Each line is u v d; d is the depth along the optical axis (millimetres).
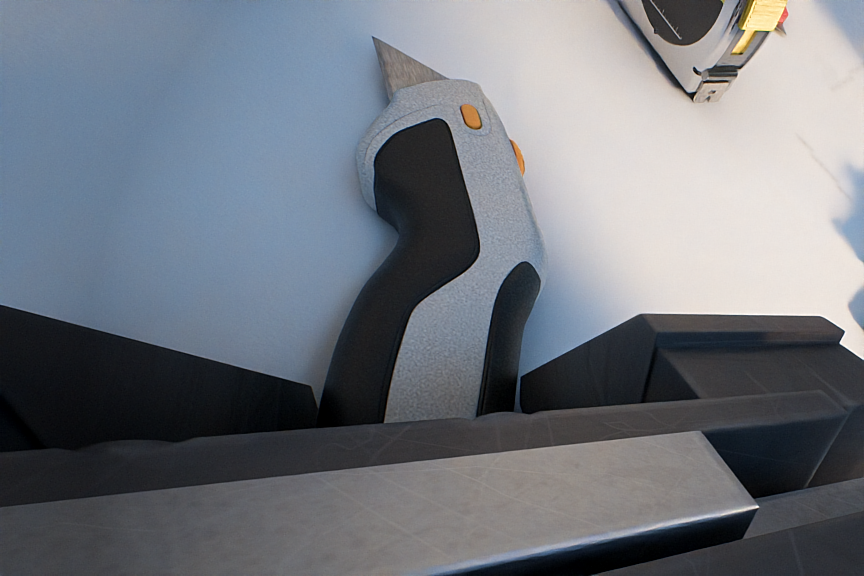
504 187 138
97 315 106
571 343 154
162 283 112
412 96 134
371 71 150
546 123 174
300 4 145
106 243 110
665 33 199
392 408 105
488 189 135
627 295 169
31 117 110
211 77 129
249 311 118
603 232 172
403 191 123
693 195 197
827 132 253
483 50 170
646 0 197
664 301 175
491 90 167
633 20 206
